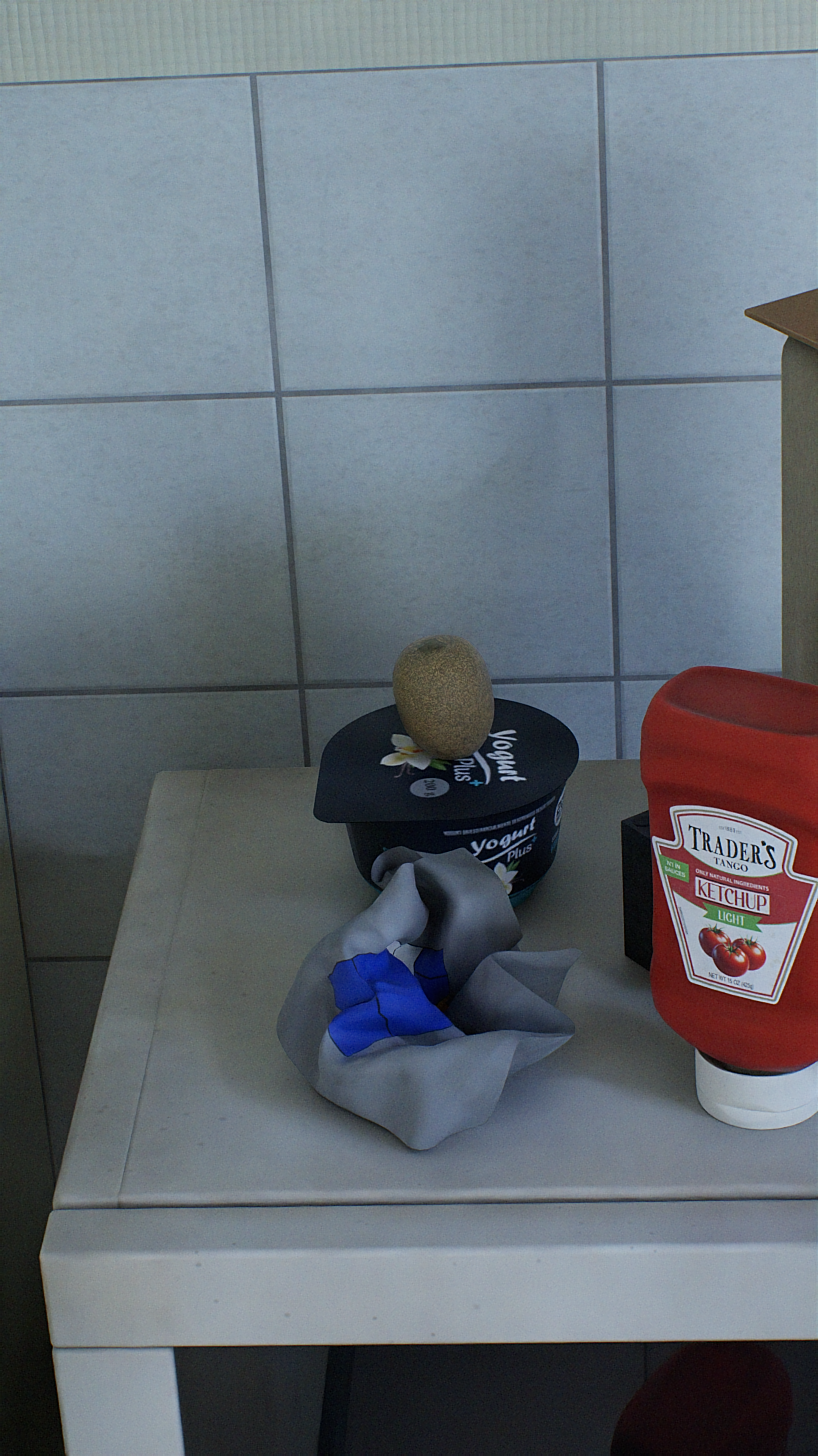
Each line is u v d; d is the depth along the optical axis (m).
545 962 1.244
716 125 1.436
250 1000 1.315
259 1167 1.215
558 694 1.574
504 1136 1.223
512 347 1.491
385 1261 1.172
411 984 1.236
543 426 1.508
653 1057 1.263
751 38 1.417
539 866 1.354
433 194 1.459
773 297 1.472
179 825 1.442
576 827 1.420
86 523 1.545
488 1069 1.201
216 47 1.433
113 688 1.586
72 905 1.646
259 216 1.468
